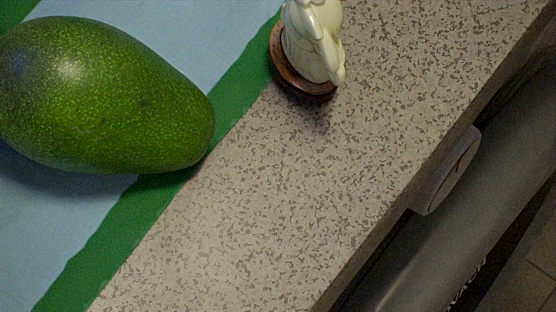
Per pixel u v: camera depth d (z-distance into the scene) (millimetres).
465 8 662
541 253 1569
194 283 621
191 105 610
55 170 634
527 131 927
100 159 598
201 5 660
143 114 595
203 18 658
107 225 627
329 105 646
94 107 585
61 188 632
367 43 656
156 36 655
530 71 1081
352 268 641
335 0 593
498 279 1226
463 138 759
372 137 642
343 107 646
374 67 652
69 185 632
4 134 596
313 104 646
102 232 626
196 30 656
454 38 657
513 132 921
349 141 641
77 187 632
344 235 628
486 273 1217
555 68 1000
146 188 632
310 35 592
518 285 1558
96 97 585
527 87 957
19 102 585
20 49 587
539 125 936
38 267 621
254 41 655
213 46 654
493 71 653
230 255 624
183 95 608
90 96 584
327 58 591
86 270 621
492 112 1053
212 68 650
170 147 607
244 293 619
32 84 583
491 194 896
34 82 583
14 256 622
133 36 655
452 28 658
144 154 604
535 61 1070
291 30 611
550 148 937
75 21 597
